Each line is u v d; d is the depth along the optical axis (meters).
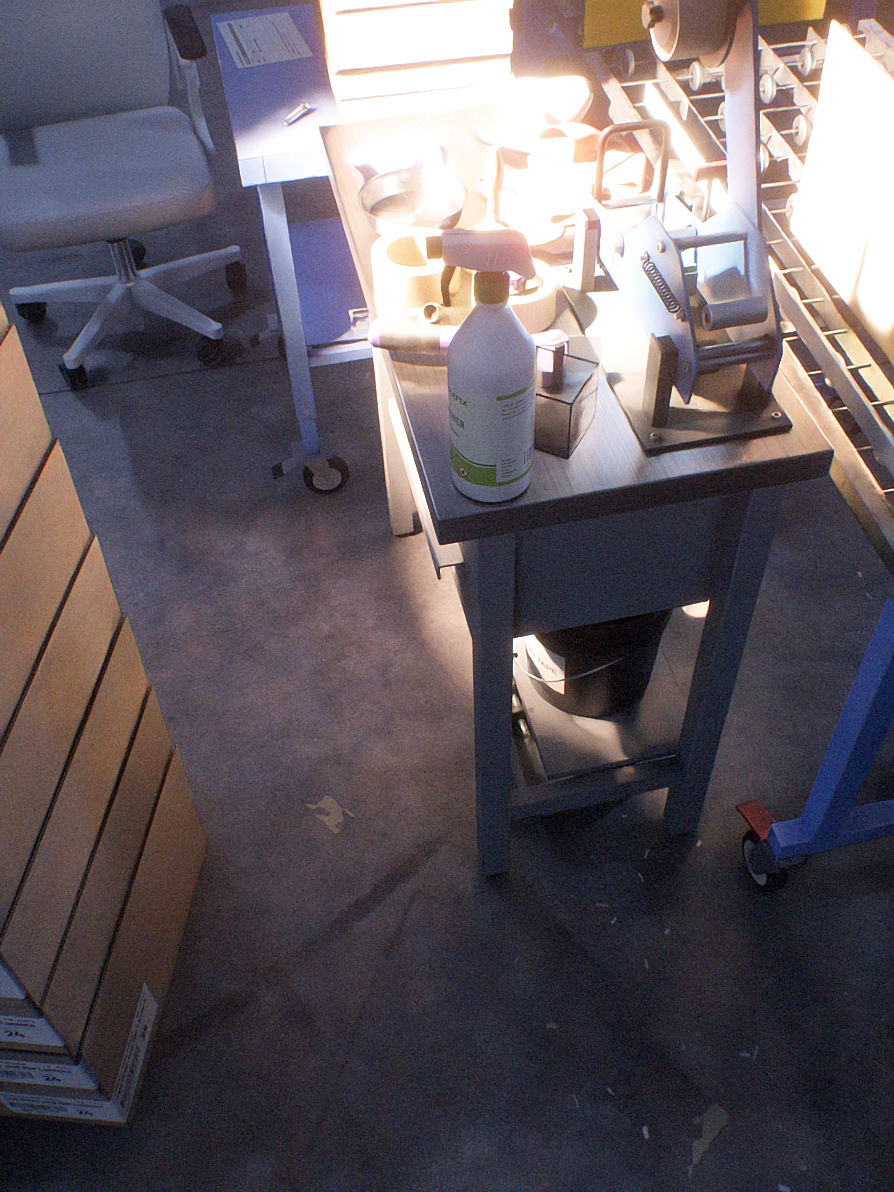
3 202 2.405
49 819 1.240
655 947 1.740
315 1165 1.546
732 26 1.074
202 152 2.578
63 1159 1.560
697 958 1.727
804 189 1.588
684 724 1.674
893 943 1.734
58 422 2.633
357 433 2.576
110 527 2.394
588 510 1.194
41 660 1.200
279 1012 1.689
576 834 1.875
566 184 1.585
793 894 1.792
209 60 3.939
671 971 1.714
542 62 2.478
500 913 1.785
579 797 1.707
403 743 2.005
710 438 1.220
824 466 1.225
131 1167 1.551
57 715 1.253
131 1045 1.564
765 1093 1.592
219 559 2.322
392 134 1.716
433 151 1.601
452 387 1.082
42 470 1.179
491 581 1.287
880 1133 1.553
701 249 1.288
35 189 2.434
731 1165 1.531
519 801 1.690
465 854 1.856
